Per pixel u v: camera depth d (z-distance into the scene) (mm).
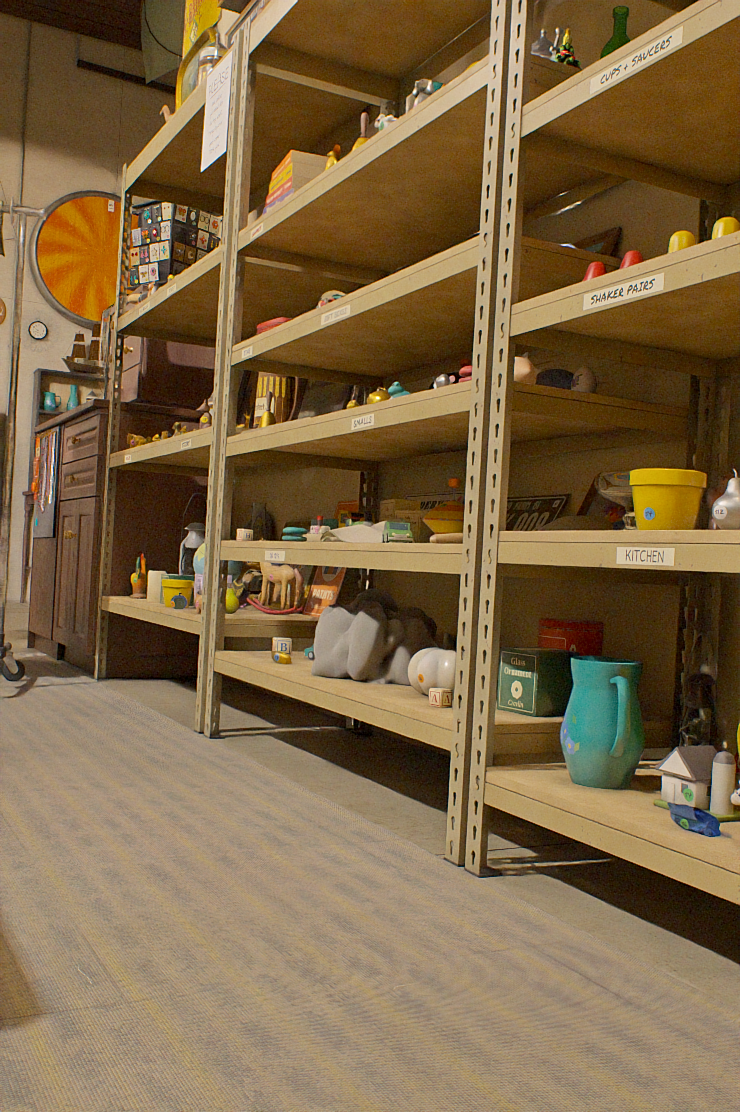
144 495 3933
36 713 2951
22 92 8632
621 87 1498
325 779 2277
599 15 2258
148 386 3966
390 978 1191
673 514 1383
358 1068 973
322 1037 1033
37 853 1601
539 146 1668
